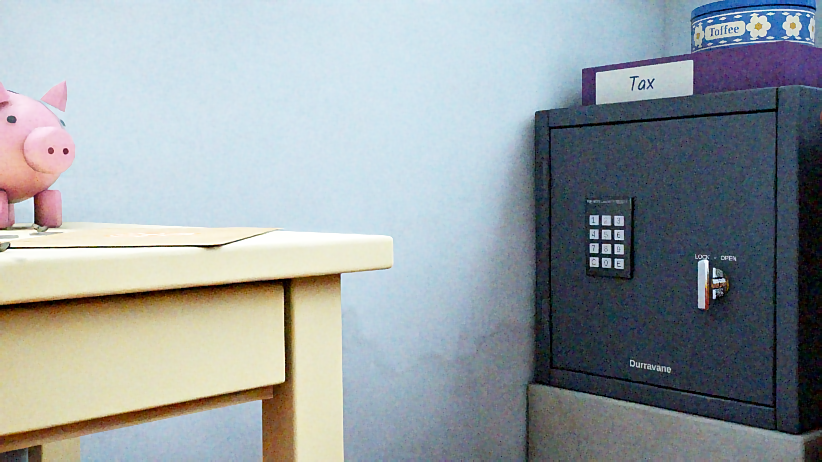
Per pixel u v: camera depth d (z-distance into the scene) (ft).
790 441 3.832
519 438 4.930
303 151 3.894
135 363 1.600
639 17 5.616
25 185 2.478
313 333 1.857
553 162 4.763
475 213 4.647
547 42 5.010
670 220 4.255
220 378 1.718
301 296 1.834
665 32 5.813
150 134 3.410
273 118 3.784
